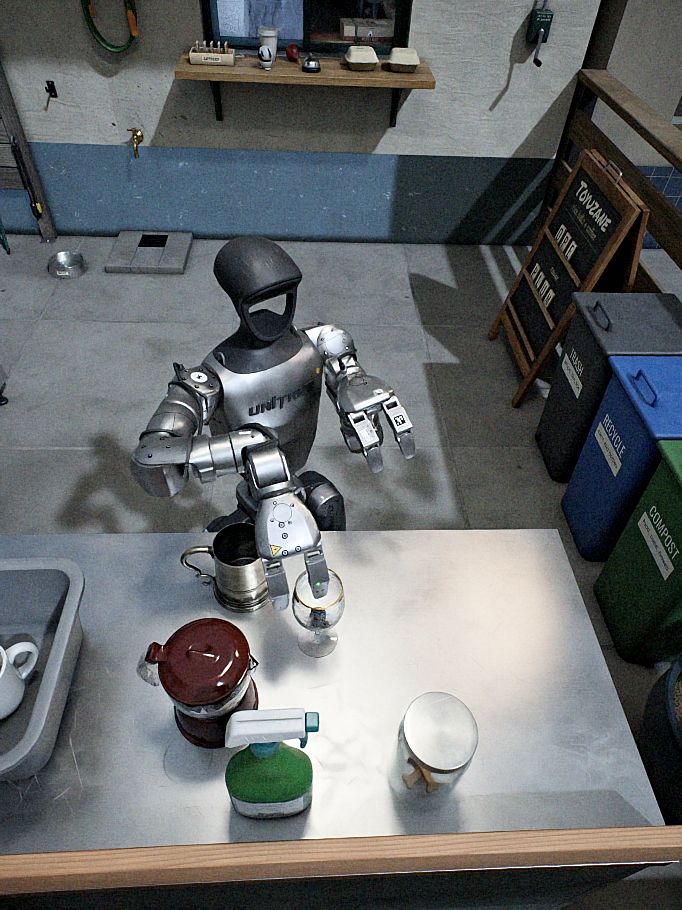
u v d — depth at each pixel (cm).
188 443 80.6
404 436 91.3
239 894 81.8
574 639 96.9
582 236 233.6
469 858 69.8
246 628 95.6
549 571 105.7
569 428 218.4
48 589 88.8
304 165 333.7
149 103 308.5
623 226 208.0
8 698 82.0
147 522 214.4
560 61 303.5
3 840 74.8
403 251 363.2
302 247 360.7
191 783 79.9
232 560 102.2
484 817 78.7
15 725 83.7
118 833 75.7
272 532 78.1
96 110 309.9
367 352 290.7
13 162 321.9
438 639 95.8
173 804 78.2
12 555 103.1
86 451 237.0
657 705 143.4
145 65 296.5
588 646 96.1
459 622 98.0
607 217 219.3
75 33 286.2
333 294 325.7
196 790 79.4
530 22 288.5
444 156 333.7
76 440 240.9
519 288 279.2
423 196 349.3
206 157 328.4
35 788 78.8
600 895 144.6
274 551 77.7
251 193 343.5
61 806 77.5
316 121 318.0
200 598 98.9
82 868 65.7
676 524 154.2
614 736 86.6
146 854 66.8
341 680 90.4
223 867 67.0
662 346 189.4
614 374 182.7
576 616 99.8
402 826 77.6
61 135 317.7
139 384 266.5
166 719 85.4
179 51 293.0
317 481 136.6
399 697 89.0
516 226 365.3
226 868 67.5
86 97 305.5
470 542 109.3
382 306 319.6
